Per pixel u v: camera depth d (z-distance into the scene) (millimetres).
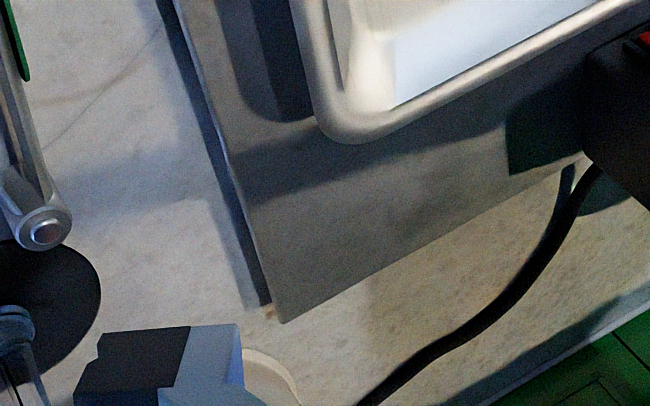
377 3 305
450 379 506
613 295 537
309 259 371
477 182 394
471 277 457
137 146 314
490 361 515
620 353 545
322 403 460
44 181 279
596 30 372
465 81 323
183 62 303
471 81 324
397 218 382
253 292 386
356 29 306
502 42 323
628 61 368
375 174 360
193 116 318
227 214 353
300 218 354
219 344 104
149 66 298
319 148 337
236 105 307
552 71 374
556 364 547
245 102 308
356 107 306
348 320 430
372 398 471
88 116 298
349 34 302
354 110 306
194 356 102
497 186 402
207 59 291
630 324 556
